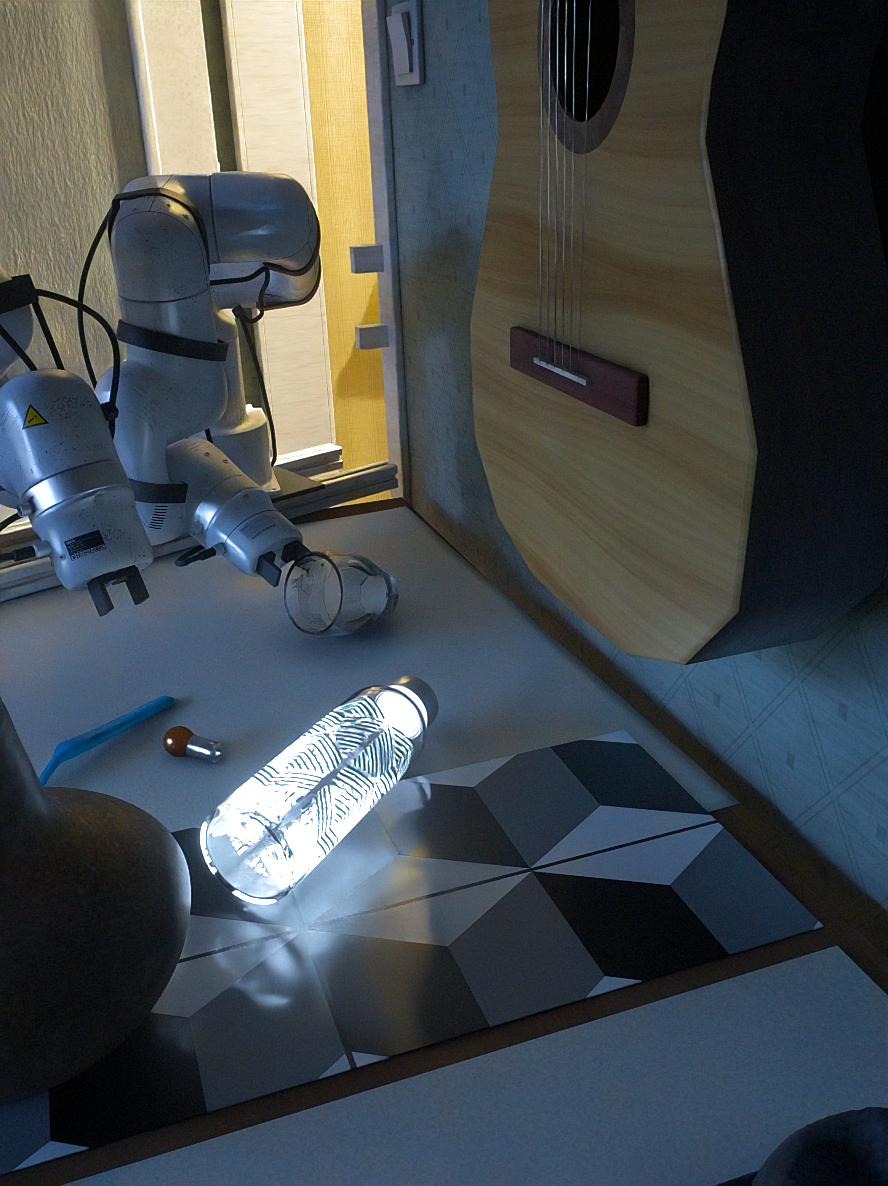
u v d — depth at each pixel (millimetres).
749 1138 502
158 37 2002
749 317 503
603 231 598
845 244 520
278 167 2177
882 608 623
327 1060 553
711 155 502
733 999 580
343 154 2314
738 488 515
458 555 1180
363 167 2337
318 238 1082
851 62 507
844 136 523
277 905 664
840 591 555
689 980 596
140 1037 572
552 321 676
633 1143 502
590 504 667
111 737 838
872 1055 543
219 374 1006
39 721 884
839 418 515
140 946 509
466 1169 493
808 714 706
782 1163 364
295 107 2148
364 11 1280
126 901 517
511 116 685
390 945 628
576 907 651
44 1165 506
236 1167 499
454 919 646
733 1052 548
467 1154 500
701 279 517
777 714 740
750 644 596
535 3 630
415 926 642
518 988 593
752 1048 550
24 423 795
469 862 694
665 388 563
